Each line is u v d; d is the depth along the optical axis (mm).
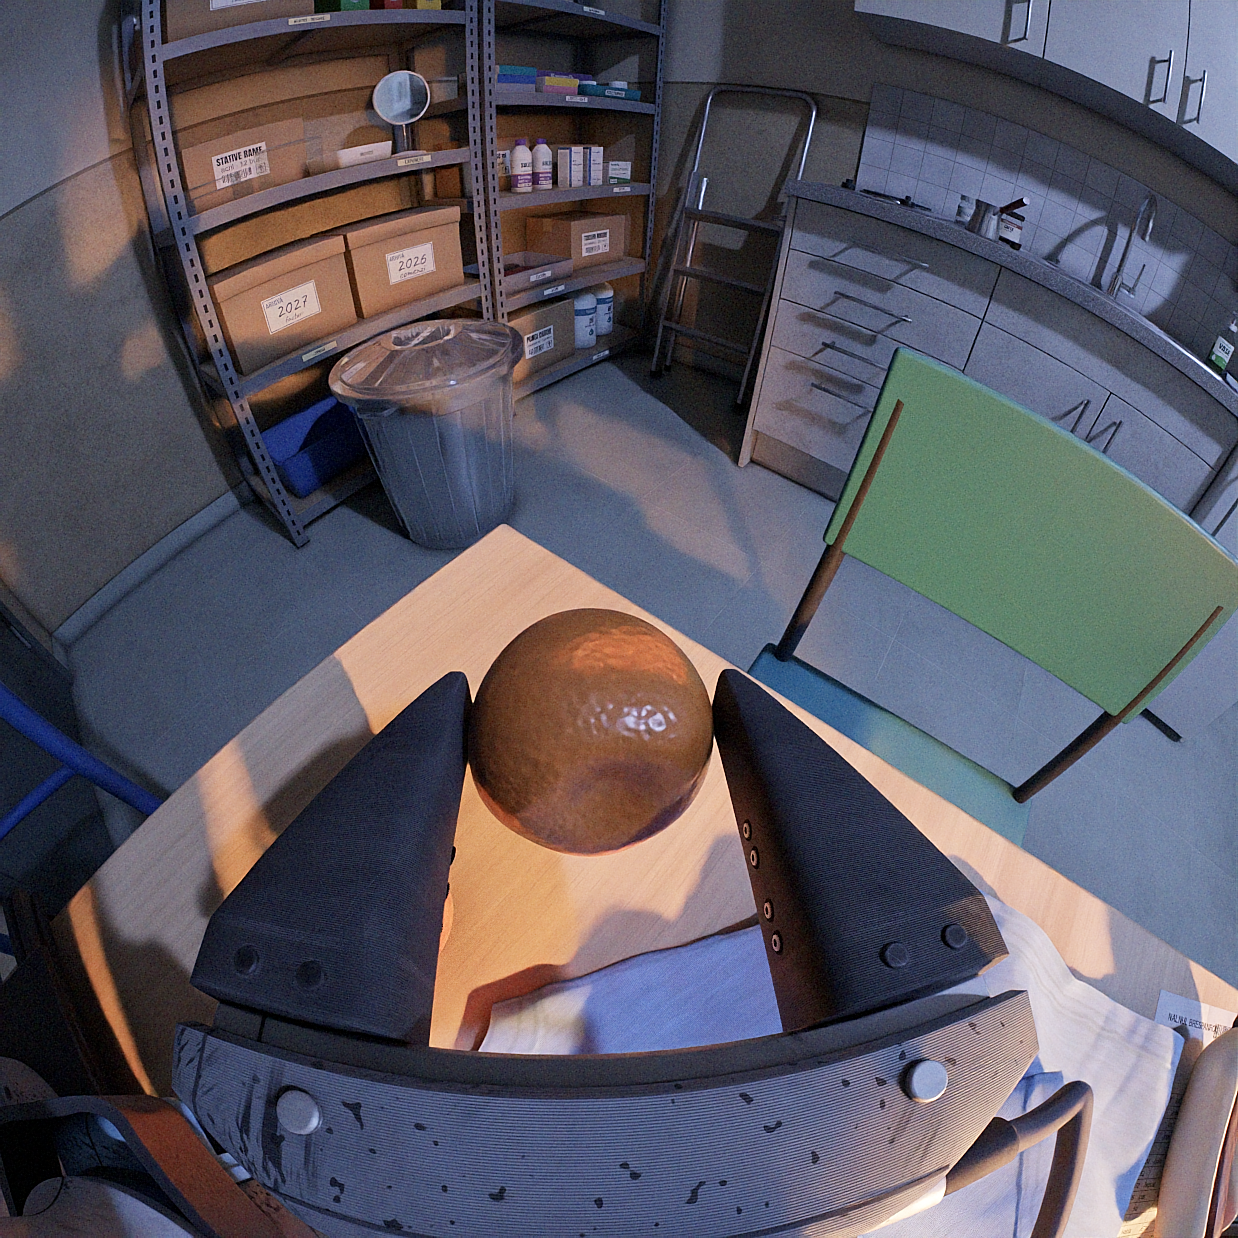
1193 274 617
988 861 171
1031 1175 63
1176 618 264
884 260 923
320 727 204
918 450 360
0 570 742
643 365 2080
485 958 151
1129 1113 68
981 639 1188
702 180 1455
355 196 1141
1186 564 242
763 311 1567
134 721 918
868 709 541
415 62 928
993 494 337
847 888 68
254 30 388
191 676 1019
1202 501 661
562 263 1551
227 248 937
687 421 1776
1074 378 782
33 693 713
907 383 336
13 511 733
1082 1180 51
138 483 1077
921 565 412
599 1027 134
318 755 196
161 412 1043
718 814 190
